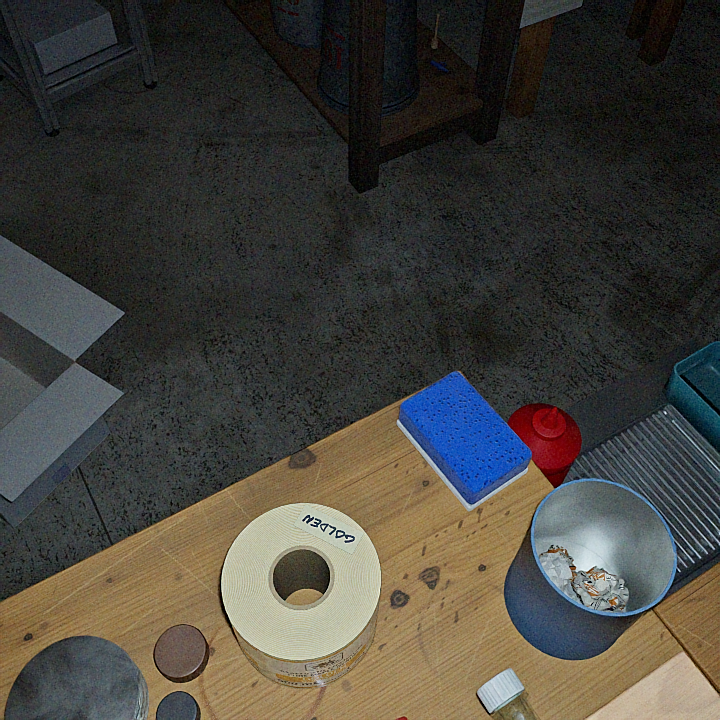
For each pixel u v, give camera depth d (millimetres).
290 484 707
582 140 2354
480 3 2771
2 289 1622
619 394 1076
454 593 652
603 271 2055
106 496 1671
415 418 703
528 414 825
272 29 2406
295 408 1803
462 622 639
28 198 2184
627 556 629
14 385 1826
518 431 818
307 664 545
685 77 2539
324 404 1810
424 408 709
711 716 405
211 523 685
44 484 1637
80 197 2189
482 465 676
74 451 1671
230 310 1965
